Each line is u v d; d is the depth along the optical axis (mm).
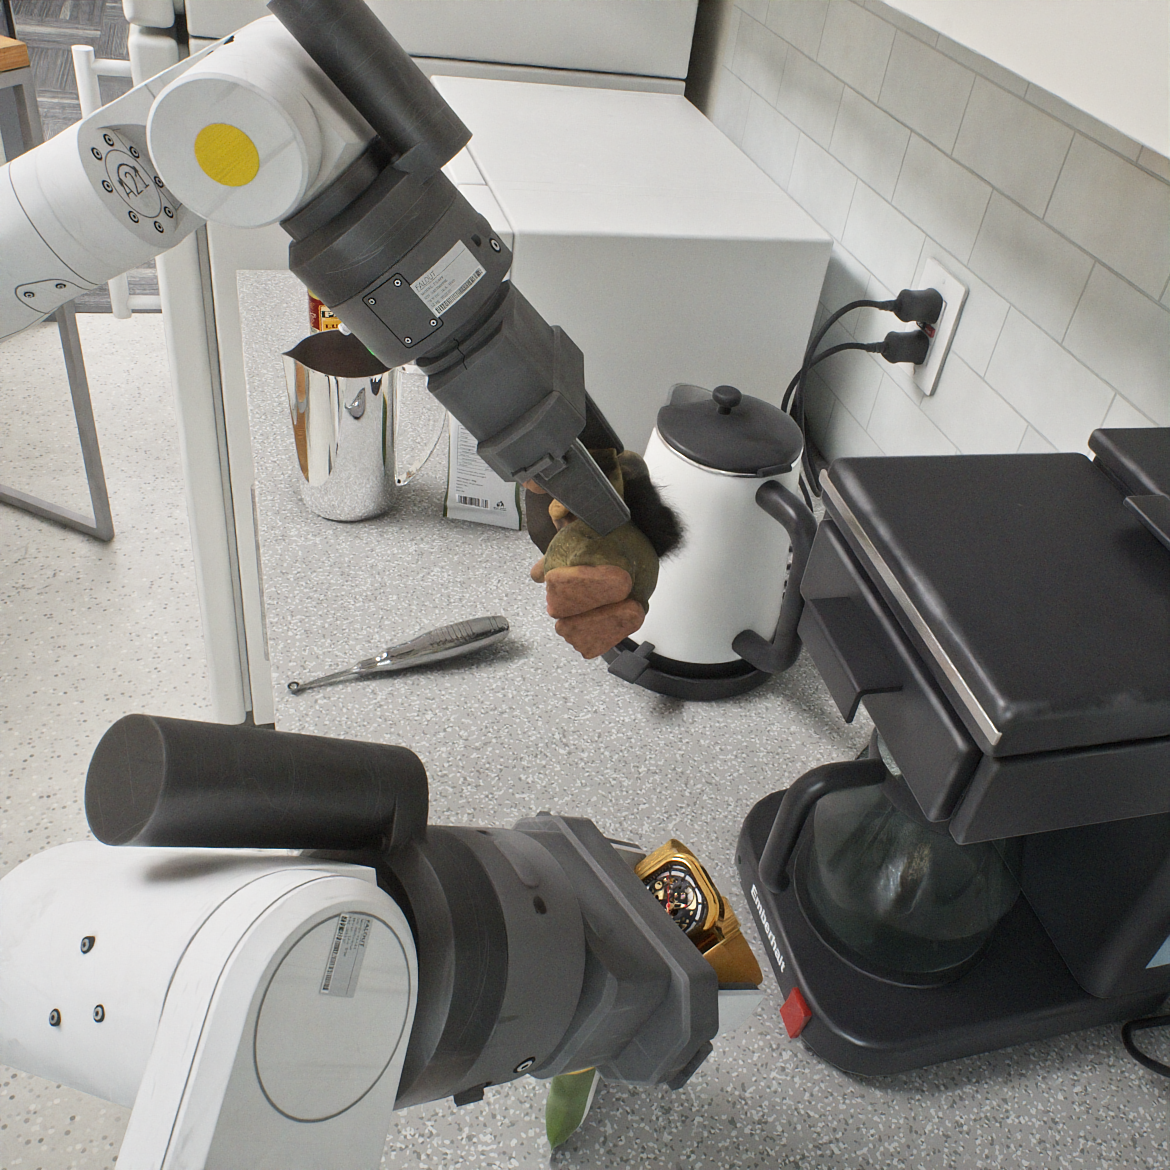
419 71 499
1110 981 695
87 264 520
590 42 1411
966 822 520
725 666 925
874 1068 670
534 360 559
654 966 414
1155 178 794
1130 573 575
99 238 508
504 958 343
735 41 1417
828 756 902
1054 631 523
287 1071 257
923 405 1088
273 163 460
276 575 960
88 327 2952
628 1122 640
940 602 527
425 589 979
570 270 1016
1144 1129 691
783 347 1154
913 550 557
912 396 1105
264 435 1124
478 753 840
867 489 596
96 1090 278
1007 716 476
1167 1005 767
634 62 1446
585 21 1393
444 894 333
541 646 946
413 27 1330
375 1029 280
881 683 548
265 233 1419
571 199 1055
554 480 581
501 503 1038
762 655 881
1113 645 522
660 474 853
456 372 544
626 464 691
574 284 1026
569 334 1057
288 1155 256
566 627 610
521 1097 641
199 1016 249
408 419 1194
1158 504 606
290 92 462
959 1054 691
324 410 960
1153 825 641
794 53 1275
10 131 2640
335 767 326
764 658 877
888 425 1150
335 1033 270
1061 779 518
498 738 855
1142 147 803
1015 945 732
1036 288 921
